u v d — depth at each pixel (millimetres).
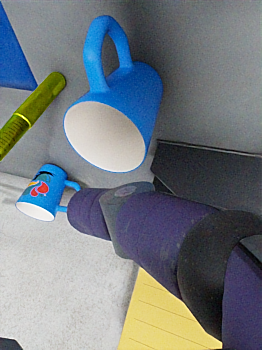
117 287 478
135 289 301
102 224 77
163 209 54
